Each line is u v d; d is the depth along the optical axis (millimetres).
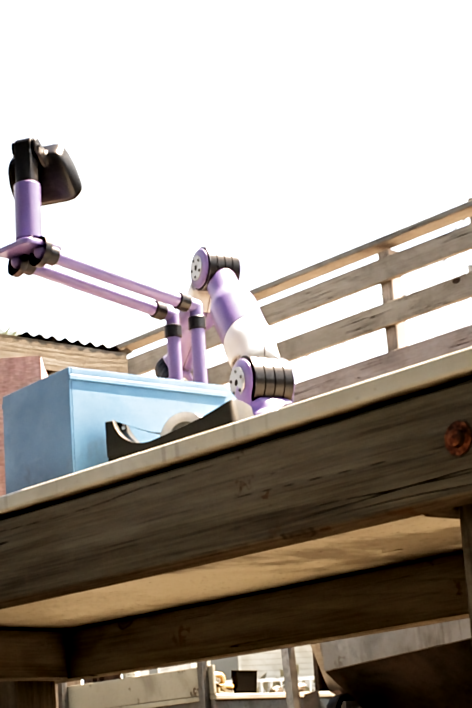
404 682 4453
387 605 2252
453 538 2066
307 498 1332
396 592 2243
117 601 2471
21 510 1649
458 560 2166
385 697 4544
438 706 4472
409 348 8817
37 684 2781
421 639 4315
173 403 1760
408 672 4410
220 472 1418
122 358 8023
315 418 1330
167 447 1466
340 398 1308
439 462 1229
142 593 2393
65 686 6025
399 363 8858
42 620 2666
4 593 1646
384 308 8998
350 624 2301
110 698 5824
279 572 2265
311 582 2376
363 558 2187
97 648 2736
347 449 1304
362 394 1290
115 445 1639
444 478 1223
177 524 1453
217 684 5509
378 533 1974
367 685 4536
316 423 1347
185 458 1450
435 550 2164
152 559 1473
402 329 8995
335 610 2327
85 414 1684
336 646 4548
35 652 2749
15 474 1749
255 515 1377
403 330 8998
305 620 2370
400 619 2231
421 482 1240
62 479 1582
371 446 1285
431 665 4344
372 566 2276
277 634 2411
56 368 7727
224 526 1405
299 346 9477
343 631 2309
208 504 1424
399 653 4367
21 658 2726
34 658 2744
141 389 1737
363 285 9142
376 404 1295
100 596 2395
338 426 1316
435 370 1235
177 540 1450
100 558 1532
